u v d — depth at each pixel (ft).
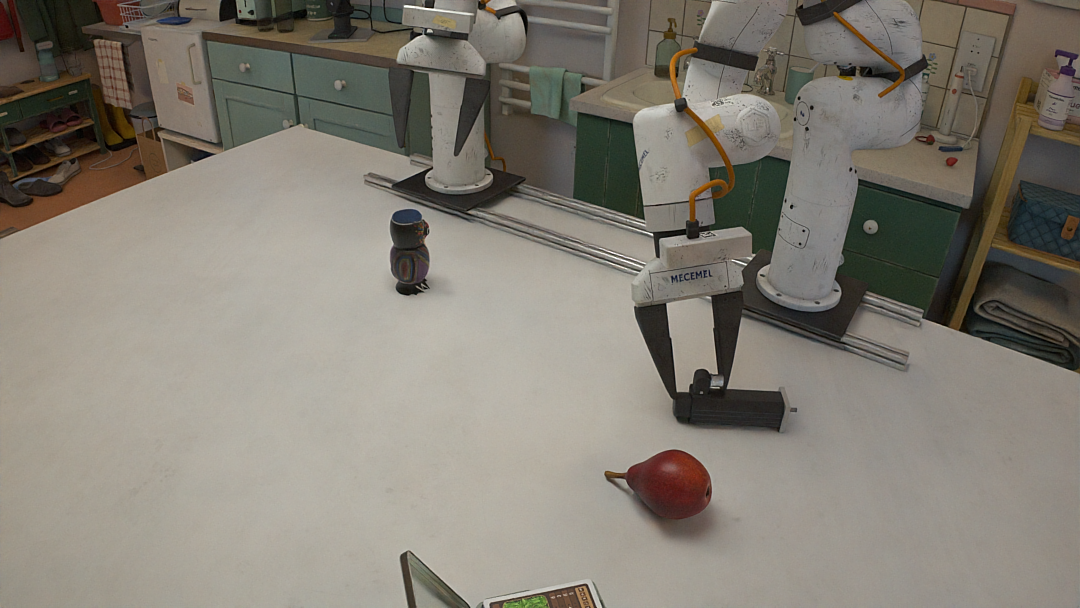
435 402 2.759
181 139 10.270
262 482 2.372
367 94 7.753
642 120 2.432
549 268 3.657
